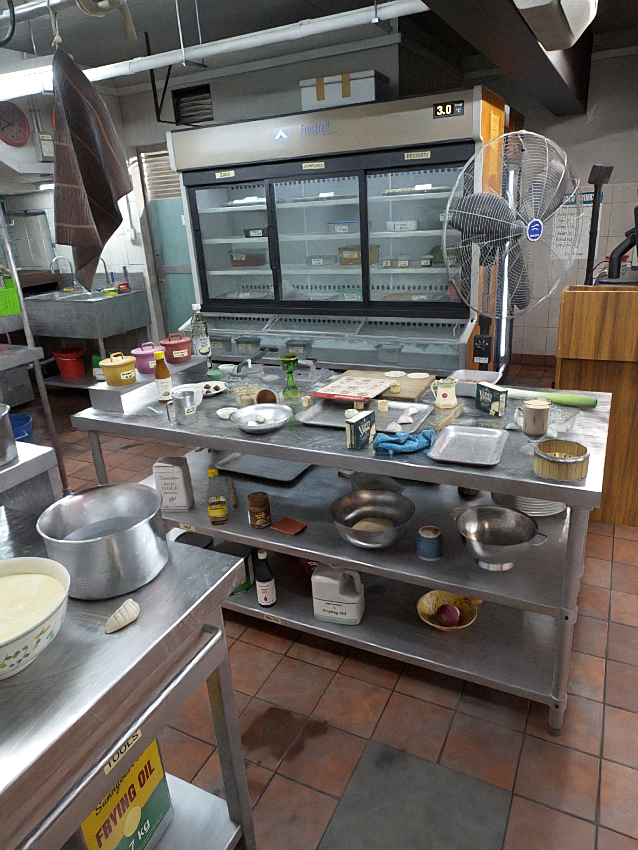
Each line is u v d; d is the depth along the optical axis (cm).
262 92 399.9
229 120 417.9
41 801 75.0
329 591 196.9
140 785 116.8
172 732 180.4
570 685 187.7
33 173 395.6
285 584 224.2
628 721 173.8
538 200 261.7
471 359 329.9
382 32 353.6
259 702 189.1
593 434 168.3
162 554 104.3
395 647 189.0
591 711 178.0
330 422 190.7
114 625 90.1
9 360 295.9
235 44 242.9
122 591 98.3
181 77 420.2
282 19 348.4
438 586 170.9
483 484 149.5
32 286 559.2
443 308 339.9
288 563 237.2
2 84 271.1
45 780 71.7
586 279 297.0
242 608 213.7
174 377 255.5
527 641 187.9
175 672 97.3
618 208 461.5
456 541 189.0
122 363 213.0
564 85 320.8
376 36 355.8
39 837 70.0
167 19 334.7
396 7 211.6
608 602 224.0
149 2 306.1
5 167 381.4
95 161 168.9
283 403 212.4
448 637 191.8
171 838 125.8
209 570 104.4
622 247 251.4
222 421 198.3
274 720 182.1
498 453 155.0
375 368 346.2
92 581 96.2
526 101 464.2
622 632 208.6
